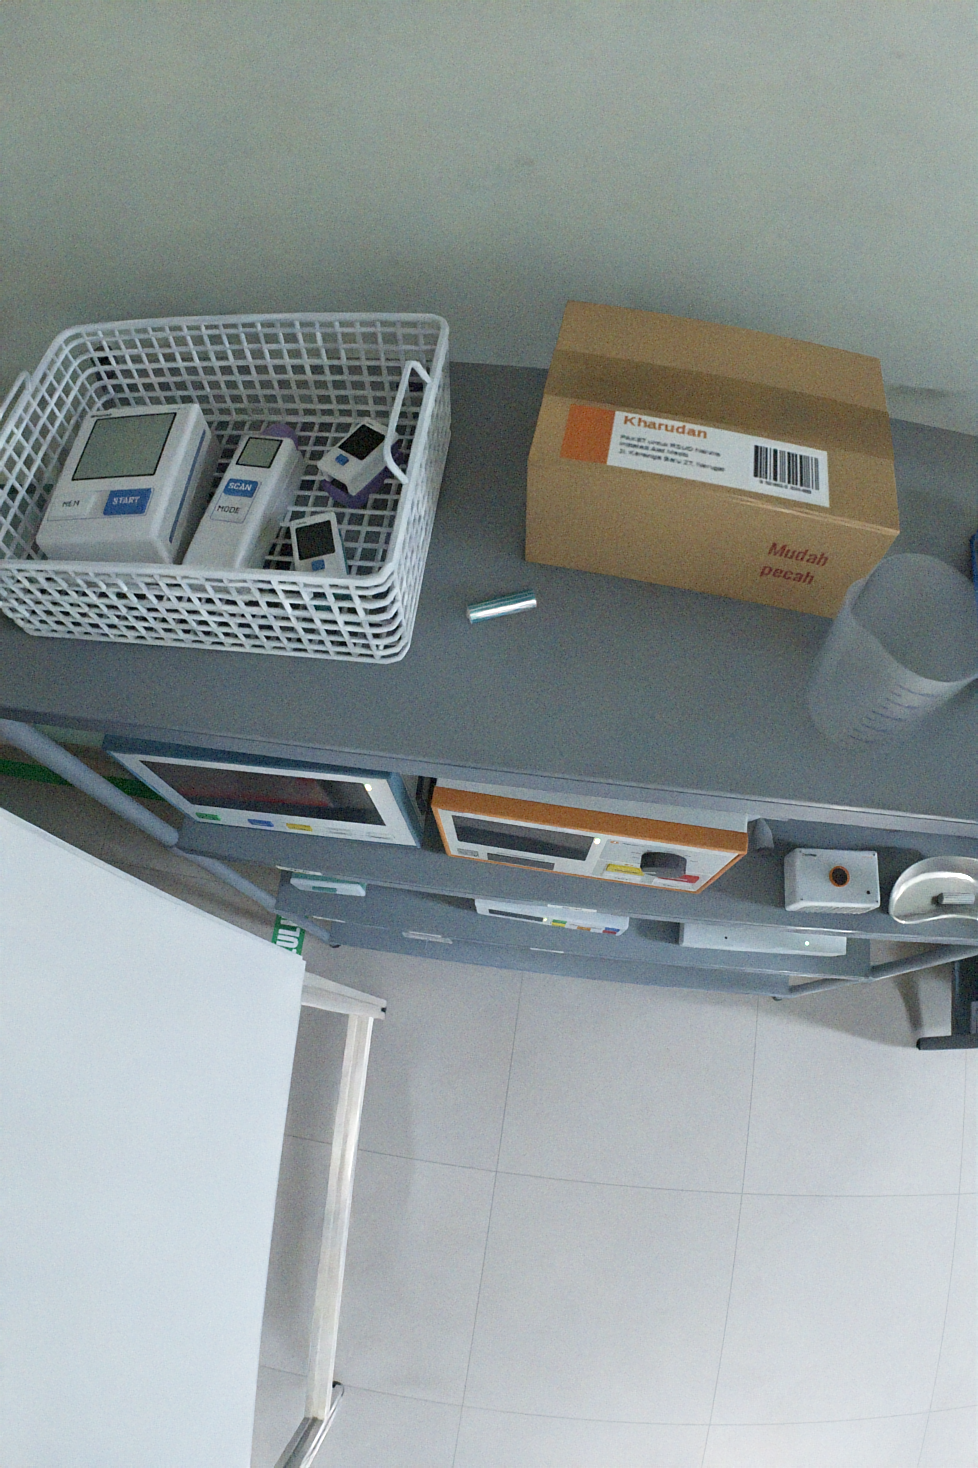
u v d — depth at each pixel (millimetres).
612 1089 1751
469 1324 1538
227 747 540
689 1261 1580
